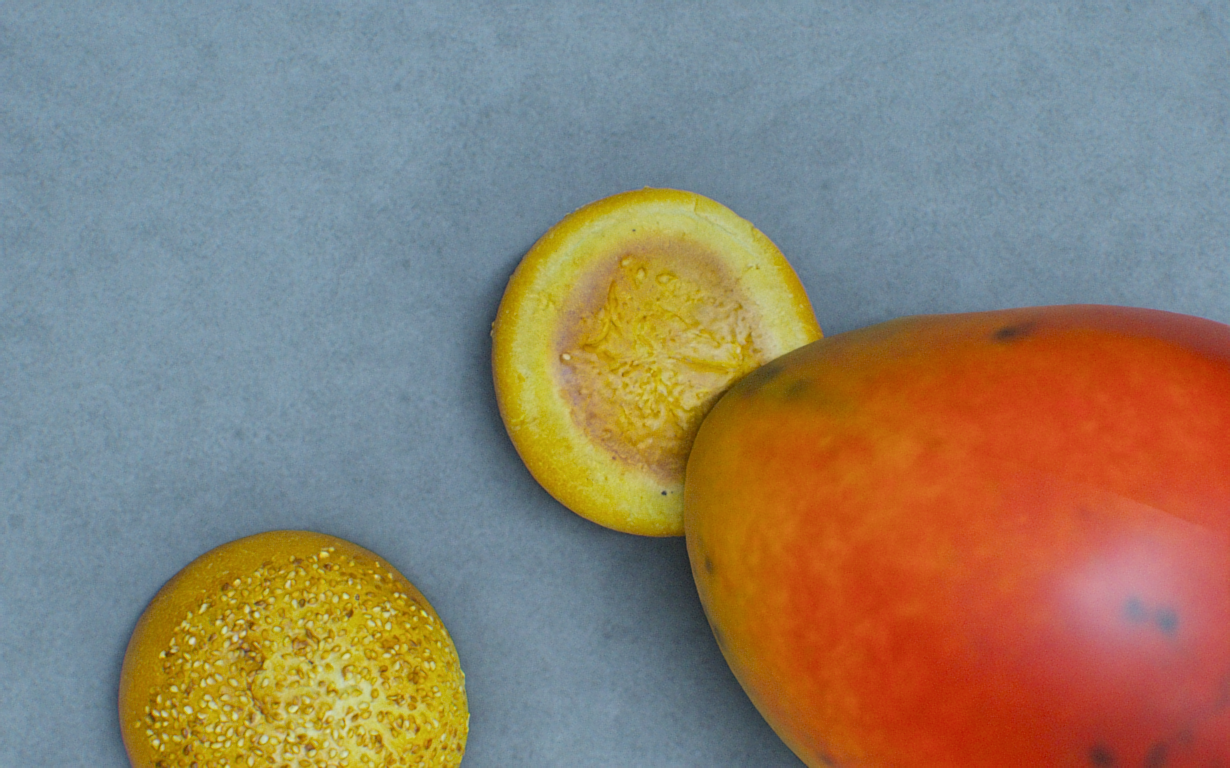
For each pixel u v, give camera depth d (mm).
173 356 686
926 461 577
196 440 682
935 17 707
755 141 699
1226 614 565
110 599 673
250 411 683
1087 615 564
